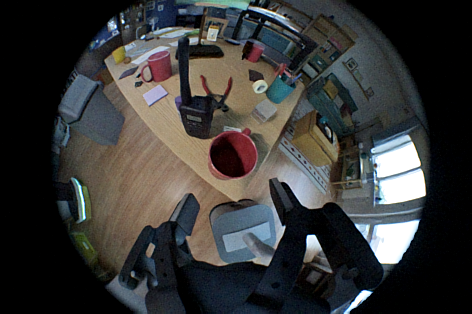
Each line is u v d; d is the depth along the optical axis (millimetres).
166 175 808
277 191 70
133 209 596
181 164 879
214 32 357
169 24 1114
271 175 1140
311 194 1284
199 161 239
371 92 904
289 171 1237
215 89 306
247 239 545
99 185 444
